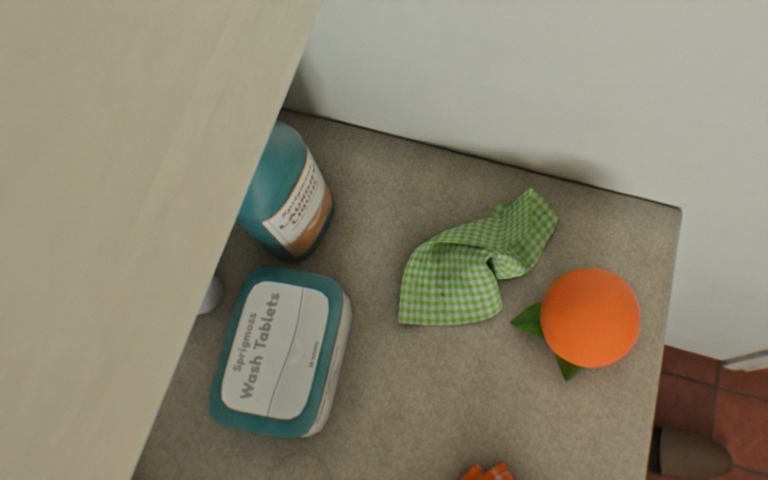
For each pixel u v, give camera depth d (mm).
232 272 791
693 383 1597
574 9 523
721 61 533
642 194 821
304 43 296
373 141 855
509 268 761
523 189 831
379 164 843
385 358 754
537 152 792
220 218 253
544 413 732
